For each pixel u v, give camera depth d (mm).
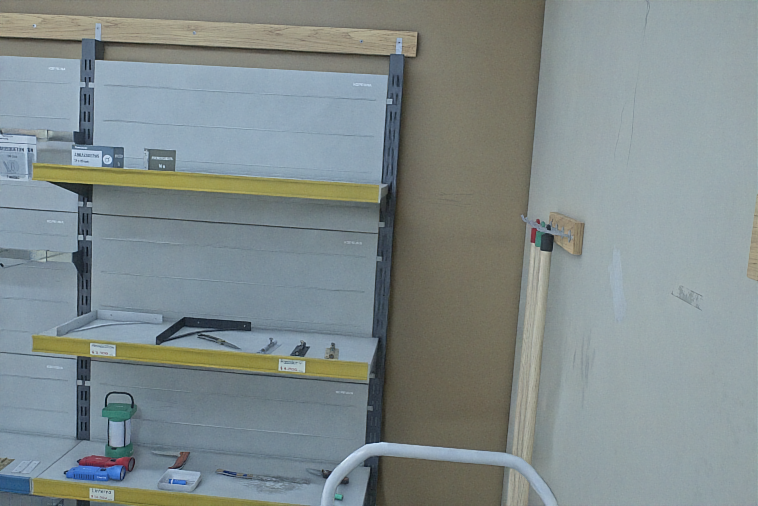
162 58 2169
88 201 2209
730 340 669
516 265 2168
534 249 1604
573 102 1537
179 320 2074
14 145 1921
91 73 2105
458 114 2127
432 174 2154
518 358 2114
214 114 2090
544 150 1898
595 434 1148
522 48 2091
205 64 2162
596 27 1356
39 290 2194
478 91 2115
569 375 1381
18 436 2233
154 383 2204
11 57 2113
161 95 2095
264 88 2071
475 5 2086
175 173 1811
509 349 2201
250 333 2091
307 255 2121
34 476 1977
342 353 1943
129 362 2201
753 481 602
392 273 2198
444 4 2092
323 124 2071
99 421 2232
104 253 2165
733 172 689
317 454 2193
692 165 801
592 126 1333
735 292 666
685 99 839
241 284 2146
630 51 1099
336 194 1793
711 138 751
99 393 2221
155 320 2131
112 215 2154
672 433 803
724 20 736
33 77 2116
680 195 834
